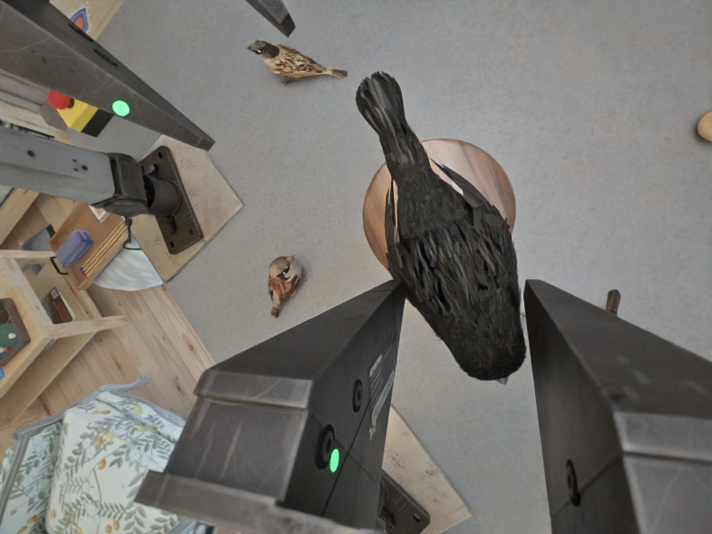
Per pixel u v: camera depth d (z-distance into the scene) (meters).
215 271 0.632
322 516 0.069
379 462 0.109
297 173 0.580
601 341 0.073
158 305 1.795
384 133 0.152
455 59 0.502
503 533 0.491
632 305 0.441
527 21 0.473
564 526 0.080
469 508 0.503
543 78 0.468
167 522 1.222
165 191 0.596
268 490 0.057
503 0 0.481
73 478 1.322
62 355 1.801
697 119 0.419
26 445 1.319
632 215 0.440
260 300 0.605
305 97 0.573
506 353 0.121
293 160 0.582
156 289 1.798
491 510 0.495
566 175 0.461
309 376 0.067
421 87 0.517
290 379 0.067
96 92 0.114
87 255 1.492
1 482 1.274
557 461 0.084
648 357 0.065
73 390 1.992
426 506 0.513
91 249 1.484
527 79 0.474
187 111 0.646
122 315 1.853
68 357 1.788
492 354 0.120
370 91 0.151
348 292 0.556
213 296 0.634
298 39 0.576
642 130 0.436
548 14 0.465
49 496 1.444
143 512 1.228
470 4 0.494
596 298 0.453
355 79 0.547
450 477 0.512
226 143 0.621
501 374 0.125
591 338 0.075
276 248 0.594
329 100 0.561
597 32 0.449
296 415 0.064
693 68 0.419
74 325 1.614
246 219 0.611
